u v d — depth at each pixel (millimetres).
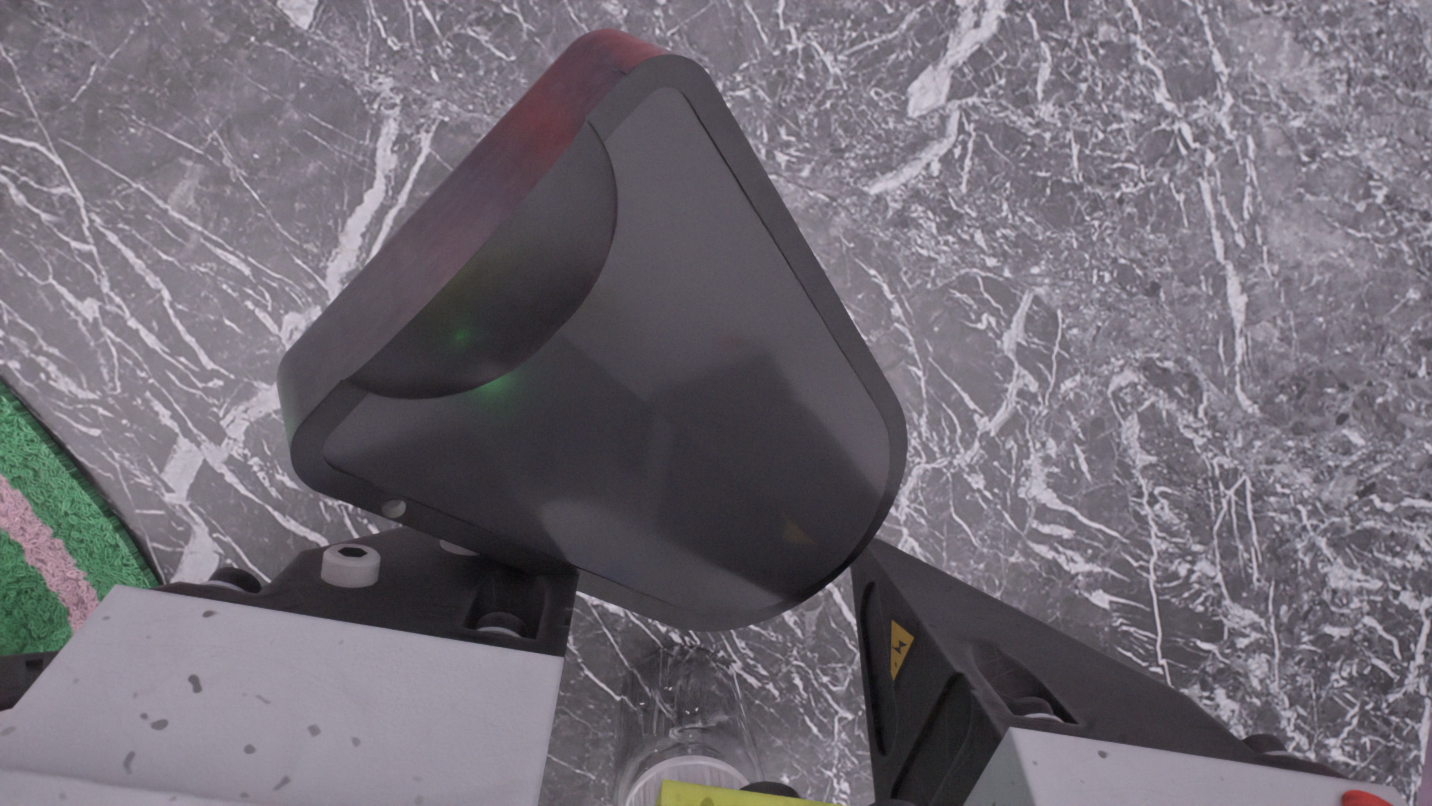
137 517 268
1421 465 283
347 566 97
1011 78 261
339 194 258
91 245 257
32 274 257
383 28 252
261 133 254
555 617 100
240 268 259
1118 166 266
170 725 74
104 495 267
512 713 82
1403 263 274
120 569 266
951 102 261
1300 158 268
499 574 110
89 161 253
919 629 121
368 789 73
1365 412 280
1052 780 87
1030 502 279
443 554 112
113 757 70
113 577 266
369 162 257
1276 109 266
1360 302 275
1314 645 290
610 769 286
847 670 285
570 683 282
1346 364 278
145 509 268
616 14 254
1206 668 290
